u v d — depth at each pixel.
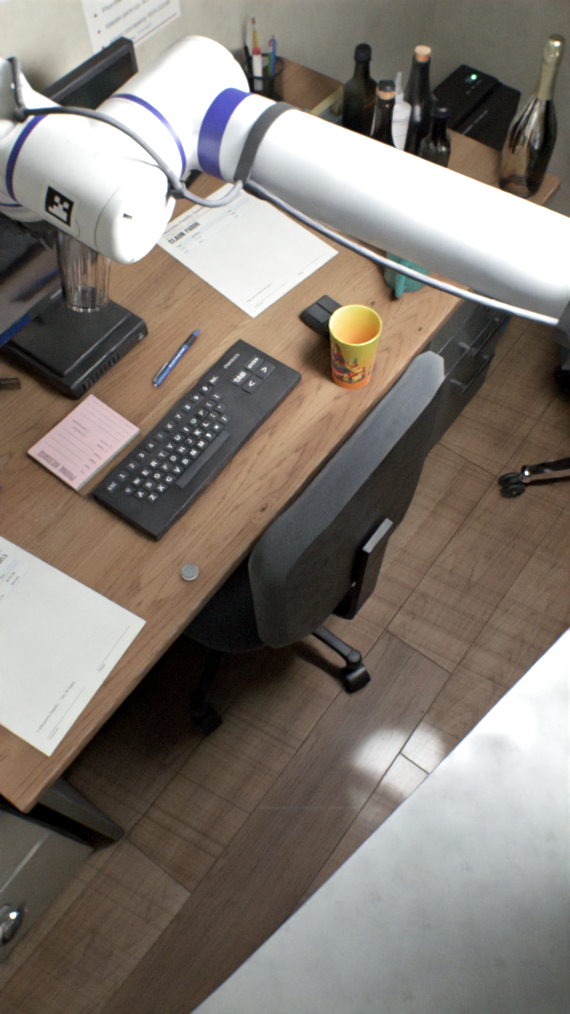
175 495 1.237
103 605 1.173
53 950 1.608
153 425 1.322
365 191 0.727
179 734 1.813
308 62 1.904
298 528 0.977
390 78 2.274
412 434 1.104
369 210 0.732
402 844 1.178
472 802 1.204
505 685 1.856
